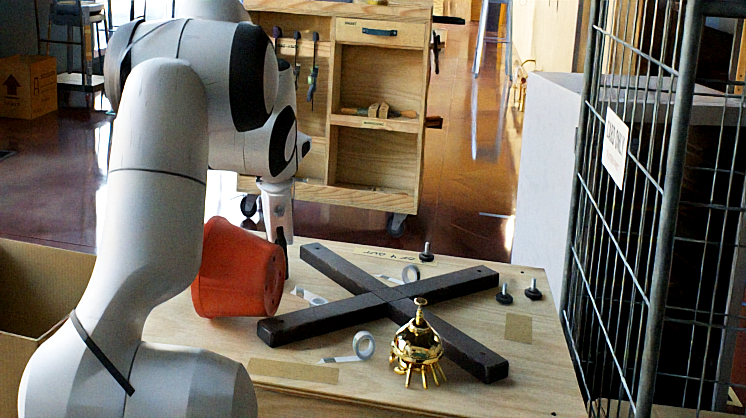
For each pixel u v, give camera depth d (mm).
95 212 4057
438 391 1221
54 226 3838
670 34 9453
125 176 810
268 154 1293
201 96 853
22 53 6571
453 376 1266
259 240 1358
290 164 1427
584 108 1838
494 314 1489
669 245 1109
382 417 1198
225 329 1380
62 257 1690
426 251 1723
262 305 1326
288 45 3869
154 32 927
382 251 1767
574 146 1883
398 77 4009
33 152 5080
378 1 3778
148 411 767
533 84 2354
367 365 1286
